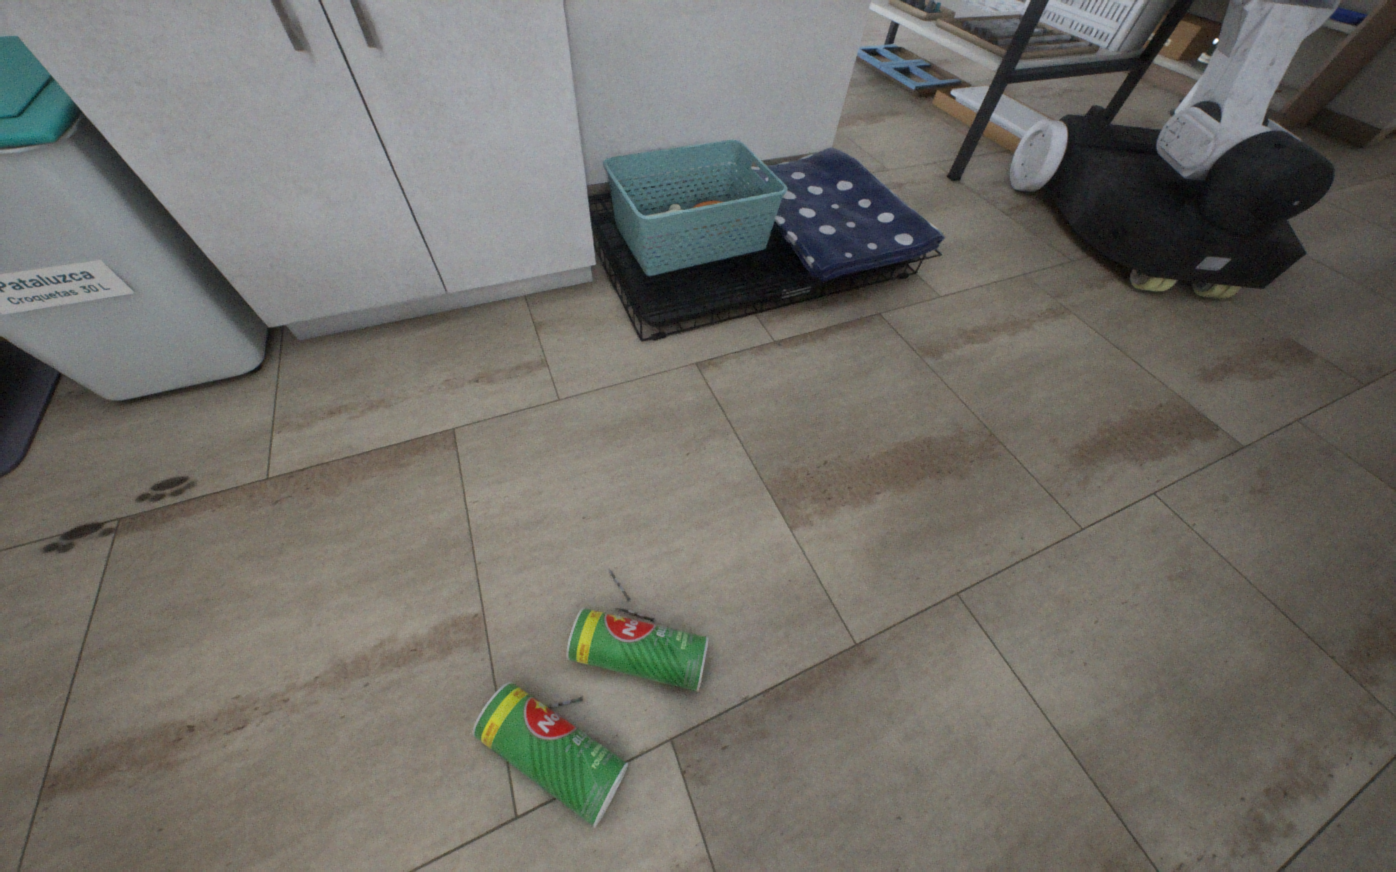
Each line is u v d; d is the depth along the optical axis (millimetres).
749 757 612
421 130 752
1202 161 1164
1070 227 1473
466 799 568
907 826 581
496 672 650
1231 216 1119
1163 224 1176
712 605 722
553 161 864
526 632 682
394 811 558
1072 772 625
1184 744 653
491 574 728
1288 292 1337
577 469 847
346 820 550
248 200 731
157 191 682
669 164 1091
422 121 744
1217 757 646
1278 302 1304
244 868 522
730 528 799
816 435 927
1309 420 1041
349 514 769
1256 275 1193
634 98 1174
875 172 1608
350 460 828
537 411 917
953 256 1333
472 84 734
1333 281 1387
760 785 595
